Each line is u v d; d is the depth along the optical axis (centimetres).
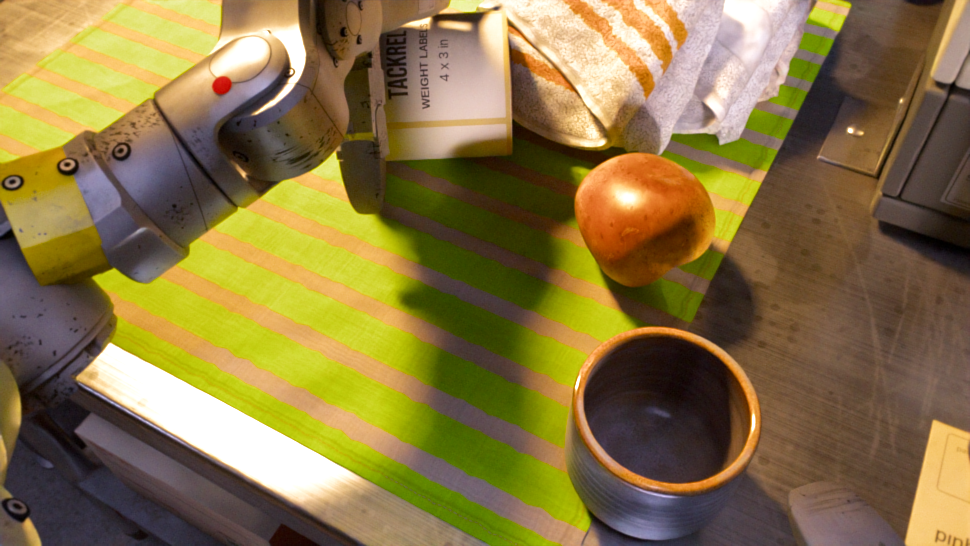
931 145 44.0
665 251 43.5
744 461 33.3
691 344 37.0
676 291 47.4
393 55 48.2
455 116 48.9
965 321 45.4
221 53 33.4
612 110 50.9
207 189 33.1
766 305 46.7
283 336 46.5
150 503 109.8
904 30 62.2
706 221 44.3
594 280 48.1
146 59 63.6
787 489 39.7
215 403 44.0
